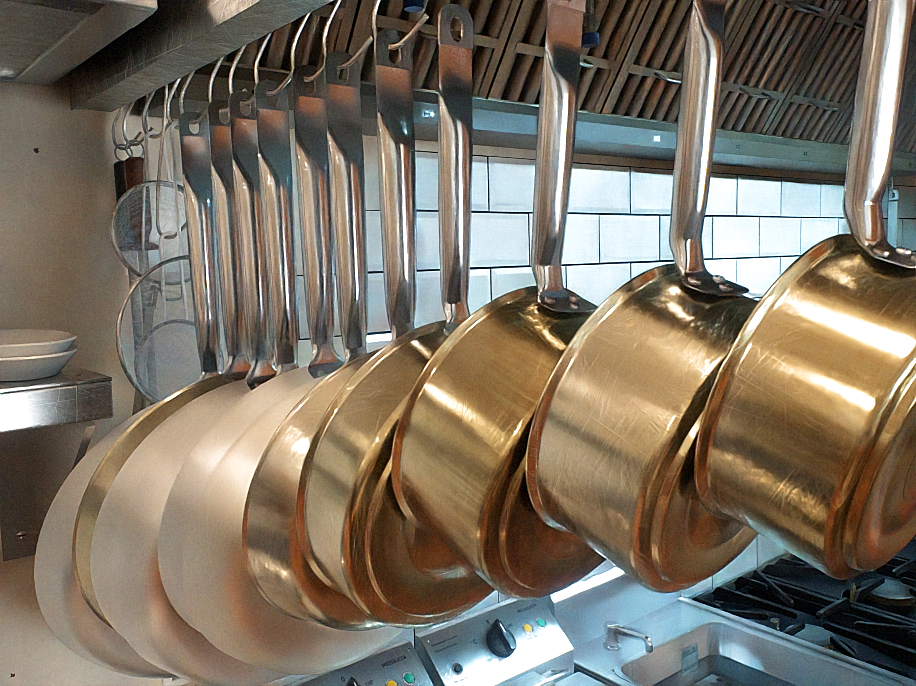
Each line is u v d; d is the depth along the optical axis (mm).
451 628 1375
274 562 579
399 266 607
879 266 331
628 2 1408
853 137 340
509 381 438
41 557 842
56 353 822
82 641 861
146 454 752
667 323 382
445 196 549
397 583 541
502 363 448
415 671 1292
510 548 446
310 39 1116
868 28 331
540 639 1432
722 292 396
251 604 621
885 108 334
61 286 1082
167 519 661
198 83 1027
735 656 1611
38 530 1068
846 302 318
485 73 1318
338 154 650
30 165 1051
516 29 1295
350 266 660
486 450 430
